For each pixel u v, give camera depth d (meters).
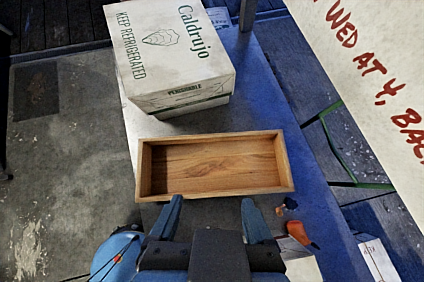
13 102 1.347
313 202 0.335
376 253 0.800
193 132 0.376
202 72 0.273
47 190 1.155
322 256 0.308
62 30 1.565
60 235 1.076
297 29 1.585
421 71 0.123
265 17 1.631
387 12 0.132
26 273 1.016
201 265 0.076
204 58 0.281
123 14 0.309
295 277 0.193
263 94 0.405
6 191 1.151
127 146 1.248
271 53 1.502
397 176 0.164
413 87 0.131
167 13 0.310
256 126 0.381
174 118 0.385
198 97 0.320
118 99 1.360
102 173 1.190
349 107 0.192
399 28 0.128
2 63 1.465
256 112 0.391
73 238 1.071
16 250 1.050
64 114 1.319
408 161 0.150
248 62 0.432
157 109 0.320
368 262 0.789
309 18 0.208
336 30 0.178
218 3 1.677
